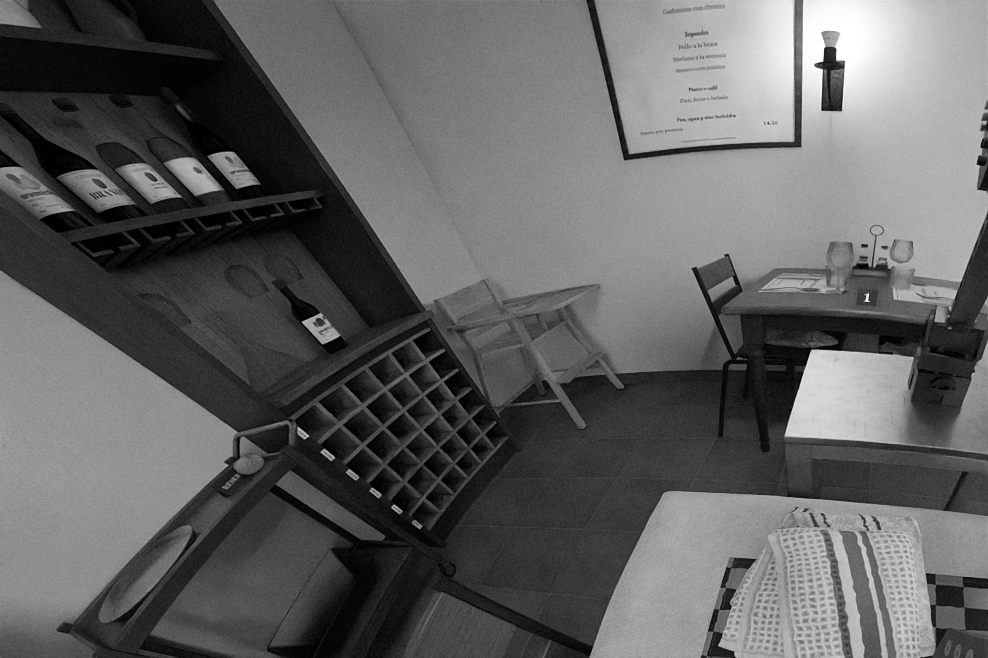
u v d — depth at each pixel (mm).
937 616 392
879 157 749
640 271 1251
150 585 337
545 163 689
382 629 1087
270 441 606
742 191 902
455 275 1017
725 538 434
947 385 544
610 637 360
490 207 816
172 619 462
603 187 829
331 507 945
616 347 1684
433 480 1180
